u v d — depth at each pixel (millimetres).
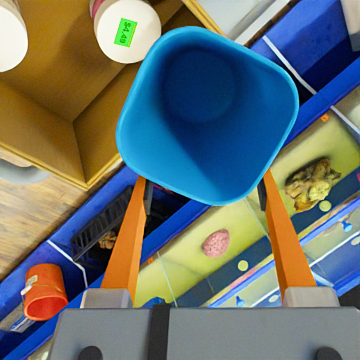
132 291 140
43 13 406
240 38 487
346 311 101
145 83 172
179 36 154
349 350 93
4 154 1439
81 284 2045
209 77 244
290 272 132
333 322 99
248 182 169
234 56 189
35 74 446
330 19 1422
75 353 98
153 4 434
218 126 241
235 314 103
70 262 1897
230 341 97
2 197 1568
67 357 97
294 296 122
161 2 435
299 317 100
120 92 444
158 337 98
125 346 98
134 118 181
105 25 359
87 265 1745
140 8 358
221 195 173
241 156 190
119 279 135
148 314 105
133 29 368
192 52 238
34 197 1619
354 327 97
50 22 414
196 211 1484
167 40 150
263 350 95
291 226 148
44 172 542
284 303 128
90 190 1687
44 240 1808
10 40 342
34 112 433
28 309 1781
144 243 1573
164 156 189
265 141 171
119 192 1682
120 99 438
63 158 413
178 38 159
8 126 374
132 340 99
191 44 200
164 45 157
